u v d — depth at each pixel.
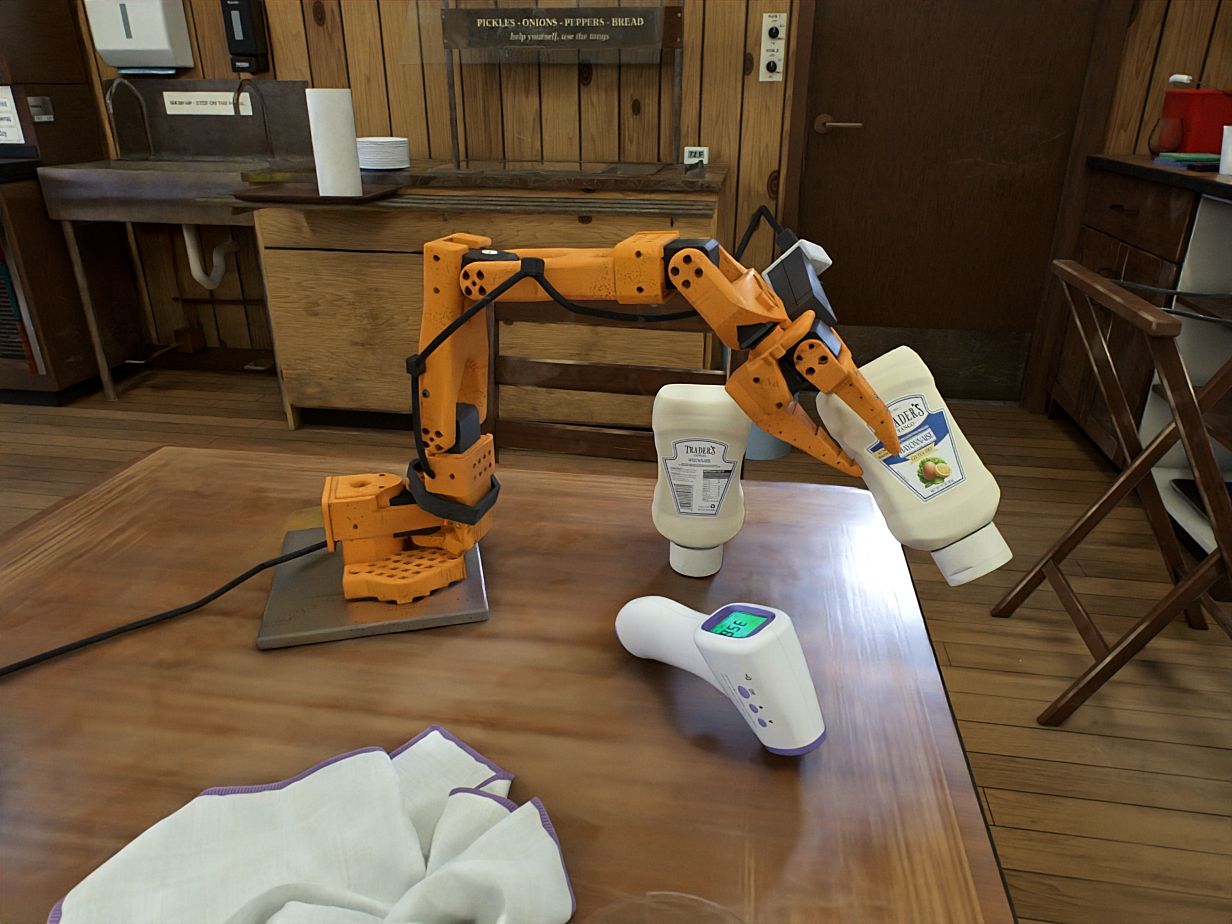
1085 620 1.626
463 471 0.587
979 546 0.505
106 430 2.934
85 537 0.715
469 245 0.556
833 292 3.126
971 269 3.020
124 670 0.552
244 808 0.440
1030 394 3.102
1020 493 2.490
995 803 1.413
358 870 0.408
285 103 3.079
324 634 0.575
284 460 0.862
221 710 0.517
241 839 0.424
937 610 1.932
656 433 0.619
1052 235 2.936
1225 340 2.221
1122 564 2.121
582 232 2.516
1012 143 2.846
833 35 2.804
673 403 0.604
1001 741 1.546
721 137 2.907
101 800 0.452
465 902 0.364
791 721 0.456
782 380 0.494
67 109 3.051
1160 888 1.267
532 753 0.483
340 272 2.663
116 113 3.193
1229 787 1.449
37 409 3.122
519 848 0.398
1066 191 2.848
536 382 1.285
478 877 0.359
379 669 0.553
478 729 0.501
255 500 0.779
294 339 2.779
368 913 0.377
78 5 3.074
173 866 0.406
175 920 0.385
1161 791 1.440
